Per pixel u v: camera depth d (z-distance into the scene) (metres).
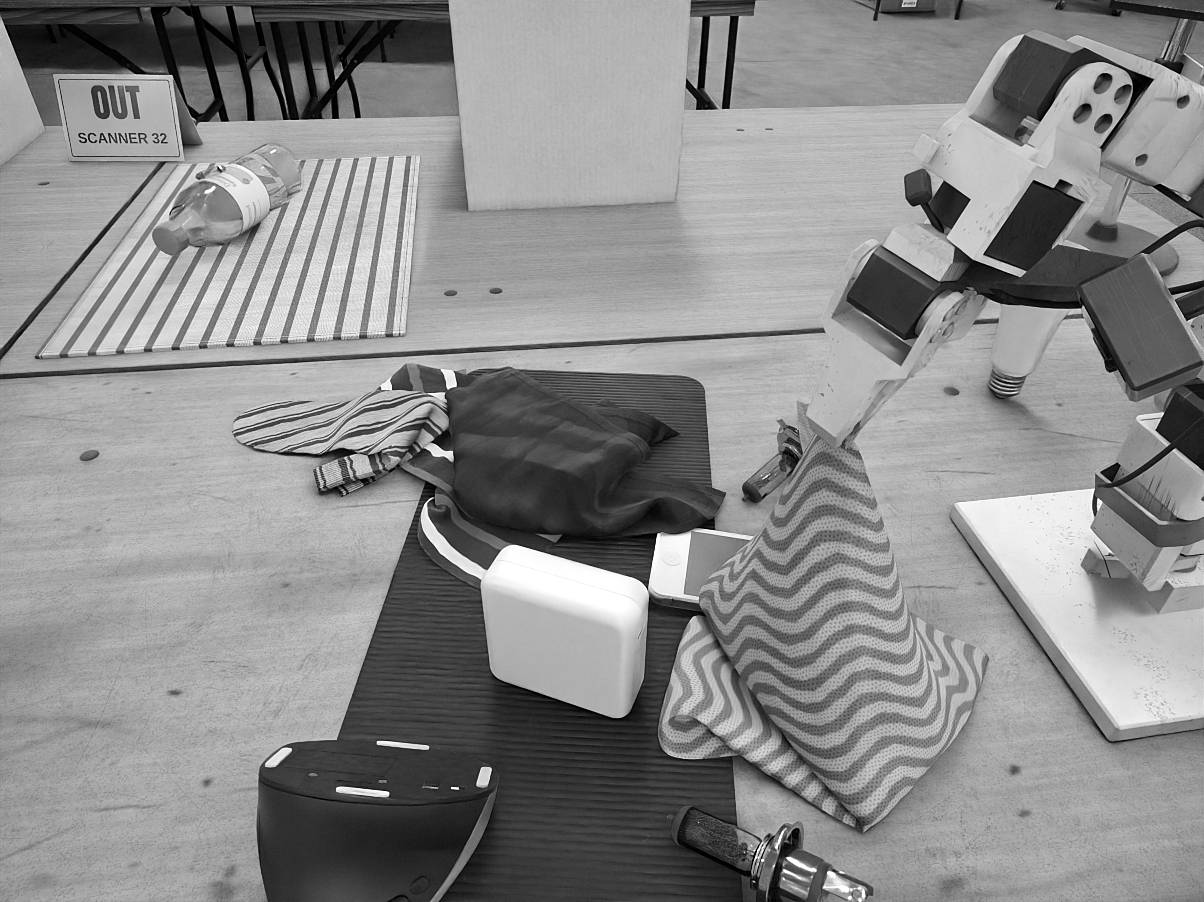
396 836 0.345
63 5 1.945
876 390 0.346
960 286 0.323
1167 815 0.402
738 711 0.424
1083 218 0.957
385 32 2.371
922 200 0.317
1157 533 0.436
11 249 0.879
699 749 0.421
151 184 1.029
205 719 0.436
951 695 0.424
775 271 0.862
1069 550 0.524
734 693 0.435
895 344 0.336
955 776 0.416
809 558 0.391
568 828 0.389
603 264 0.870
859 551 0.385
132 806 0.398
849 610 0.388
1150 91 0.277
